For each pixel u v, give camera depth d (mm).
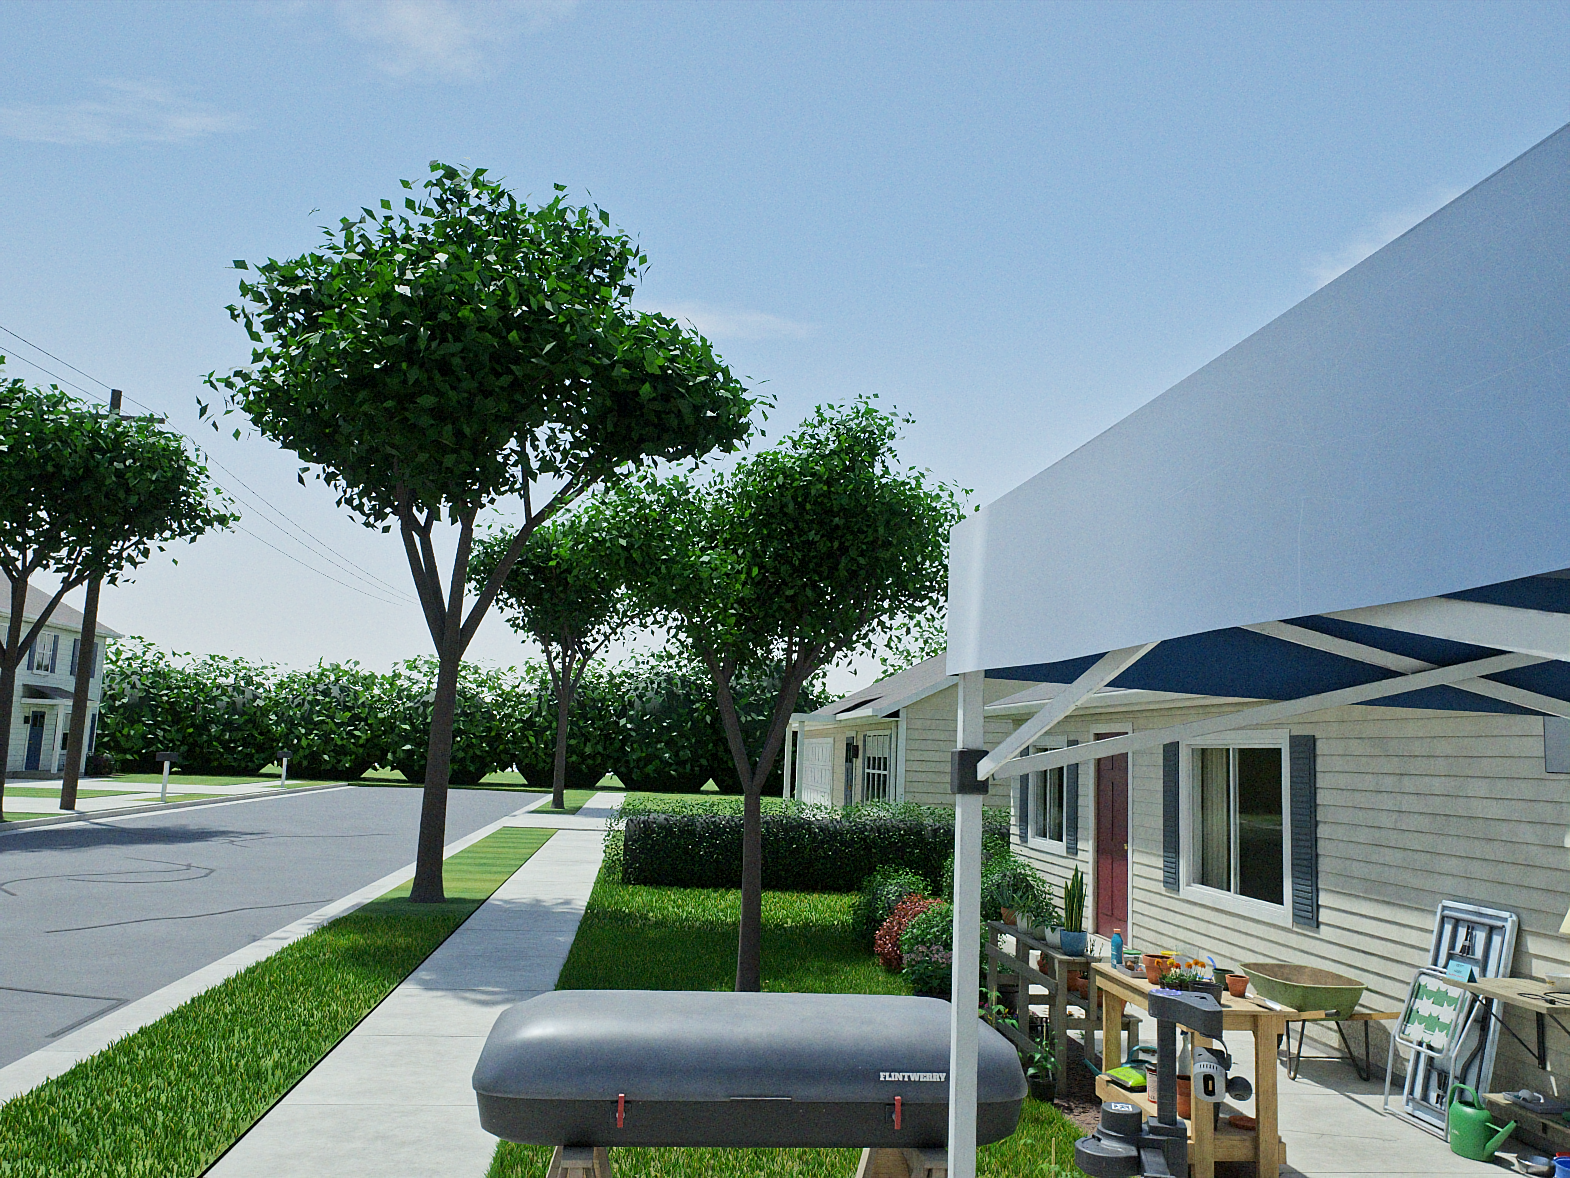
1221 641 1734
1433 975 6788
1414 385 676
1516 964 6464
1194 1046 5355
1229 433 875
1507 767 6614
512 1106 3408
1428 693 1750
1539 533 576
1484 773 6786
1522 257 592
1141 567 1023
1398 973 7449
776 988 9327
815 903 14852
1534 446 580
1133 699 10716
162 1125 5592
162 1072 6541
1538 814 6366
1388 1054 7512
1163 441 996
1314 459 767
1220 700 9474
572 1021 3532
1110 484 1109
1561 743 6222
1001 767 1628
